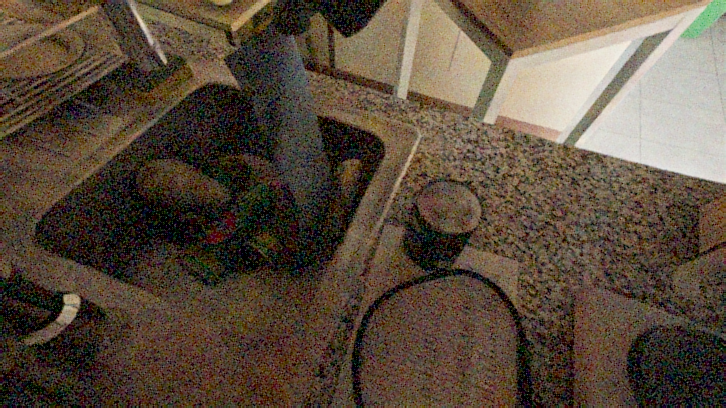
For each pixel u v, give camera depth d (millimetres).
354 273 418
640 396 328
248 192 616
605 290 384
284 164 424
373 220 461
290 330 381
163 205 532
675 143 1804
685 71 2129
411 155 533
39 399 351
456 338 382
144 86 560
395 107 599
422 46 1644
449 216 356
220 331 379
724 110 1939
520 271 430
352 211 578
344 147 615
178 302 567
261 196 612
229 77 629
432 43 1614
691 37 2311
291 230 577
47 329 305
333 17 224
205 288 580
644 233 466
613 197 498
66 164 513
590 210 484
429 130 568
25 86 602
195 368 360
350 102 604
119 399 346
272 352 368
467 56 1595
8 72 550
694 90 2033
